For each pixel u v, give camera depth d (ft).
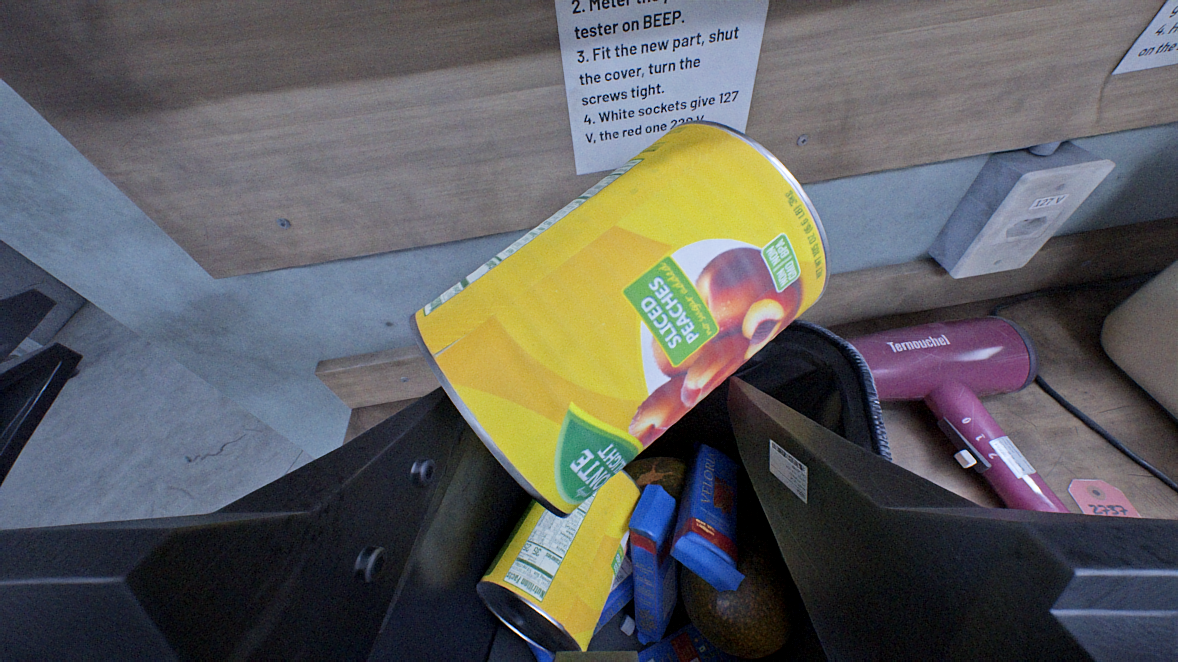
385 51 0.798
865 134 1.070
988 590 0.172
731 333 0.366
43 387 0.562
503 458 0.313
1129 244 1.556
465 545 0.783
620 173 0.410
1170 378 1.281
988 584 0.172
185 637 0.165
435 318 0.357
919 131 1.086
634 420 0.351
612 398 0.334
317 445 1.897
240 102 0.827
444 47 0.807
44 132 0.872
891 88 0.992
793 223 0.363
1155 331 1.302
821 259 0.385
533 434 0.318
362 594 0.271
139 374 5.745
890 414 1.421
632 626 1.055
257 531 0.195
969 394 1.263
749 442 0.360
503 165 0.995
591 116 0.935
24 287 6.158
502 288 0.351
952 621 0.189
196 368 1.432
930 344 1.305
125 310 1.219
